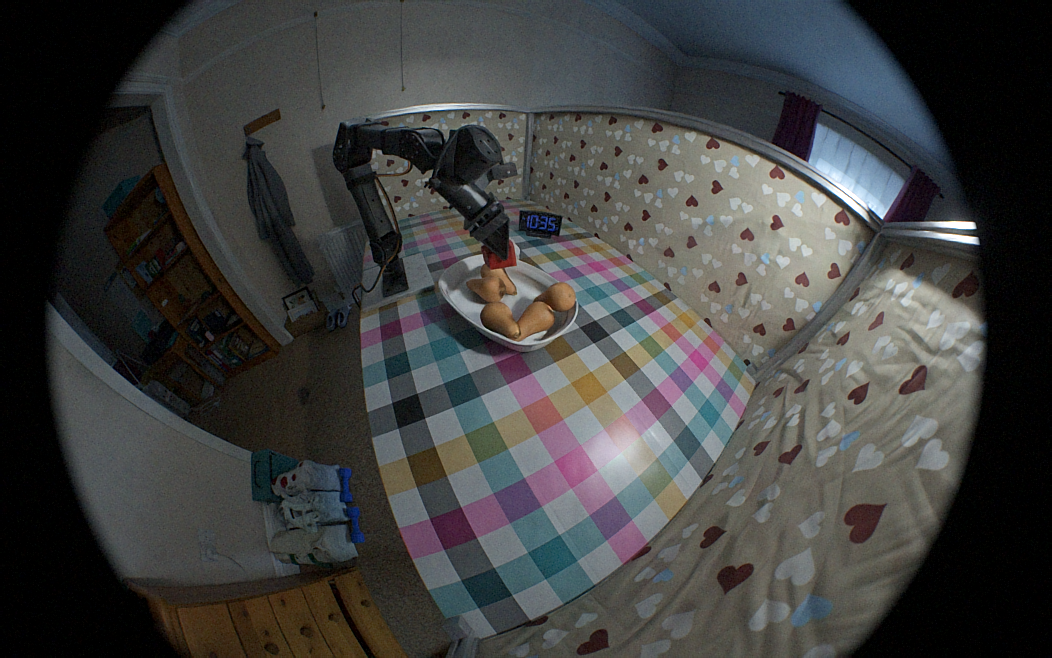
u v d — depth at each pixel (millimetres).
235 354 980
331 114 650
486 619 140
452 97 941
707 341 510
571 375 432
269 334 1196
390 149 271
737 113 836
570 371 438
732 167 302
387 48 479
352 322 1559
